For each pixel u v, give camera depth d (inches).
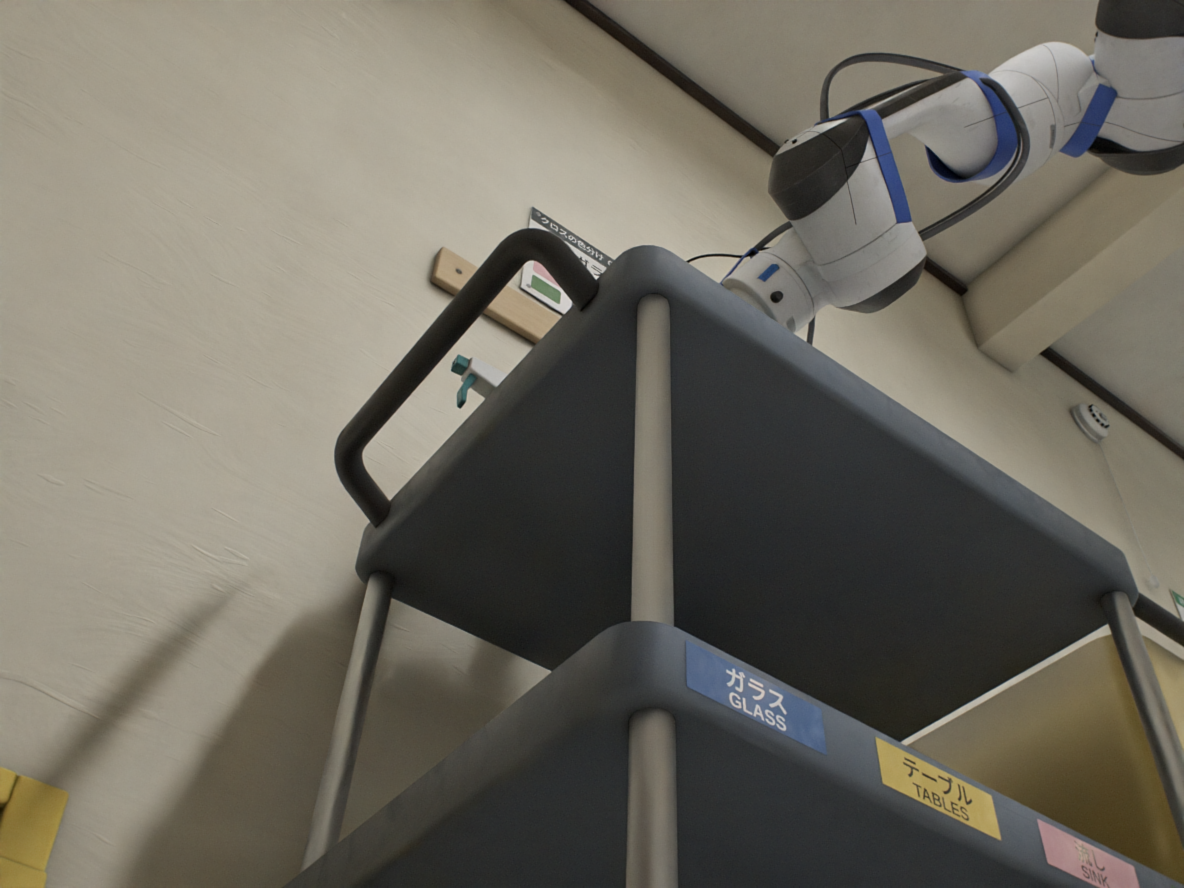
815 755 25.54
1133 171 50.61
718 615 44.44
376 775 41.44
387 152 65.04
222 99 58.60
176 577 41.10
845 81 98.42
